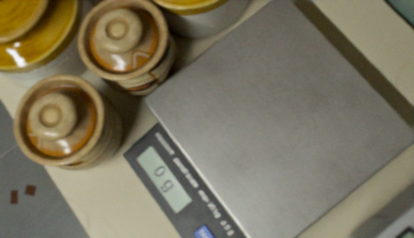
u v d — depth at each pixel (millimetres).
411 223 505
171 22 679
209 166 621
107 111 627
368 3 715
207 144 629
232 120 633
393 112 610
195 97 648
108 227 677
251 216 599
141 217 675
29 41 622
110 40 580
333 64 636
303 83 634
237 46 659
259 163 614
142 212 676
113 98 726
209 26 689
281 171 608
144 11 619
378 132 606
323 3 724
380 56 692
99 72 598
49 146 583
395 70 684
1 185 1655
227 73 651
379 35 700
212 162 622
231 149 624
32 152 582
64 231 1587
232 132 629
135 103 720
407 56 687
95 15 623
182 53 731
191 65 660
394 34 698
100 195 690
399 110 669
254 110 633
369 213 639
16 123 594
